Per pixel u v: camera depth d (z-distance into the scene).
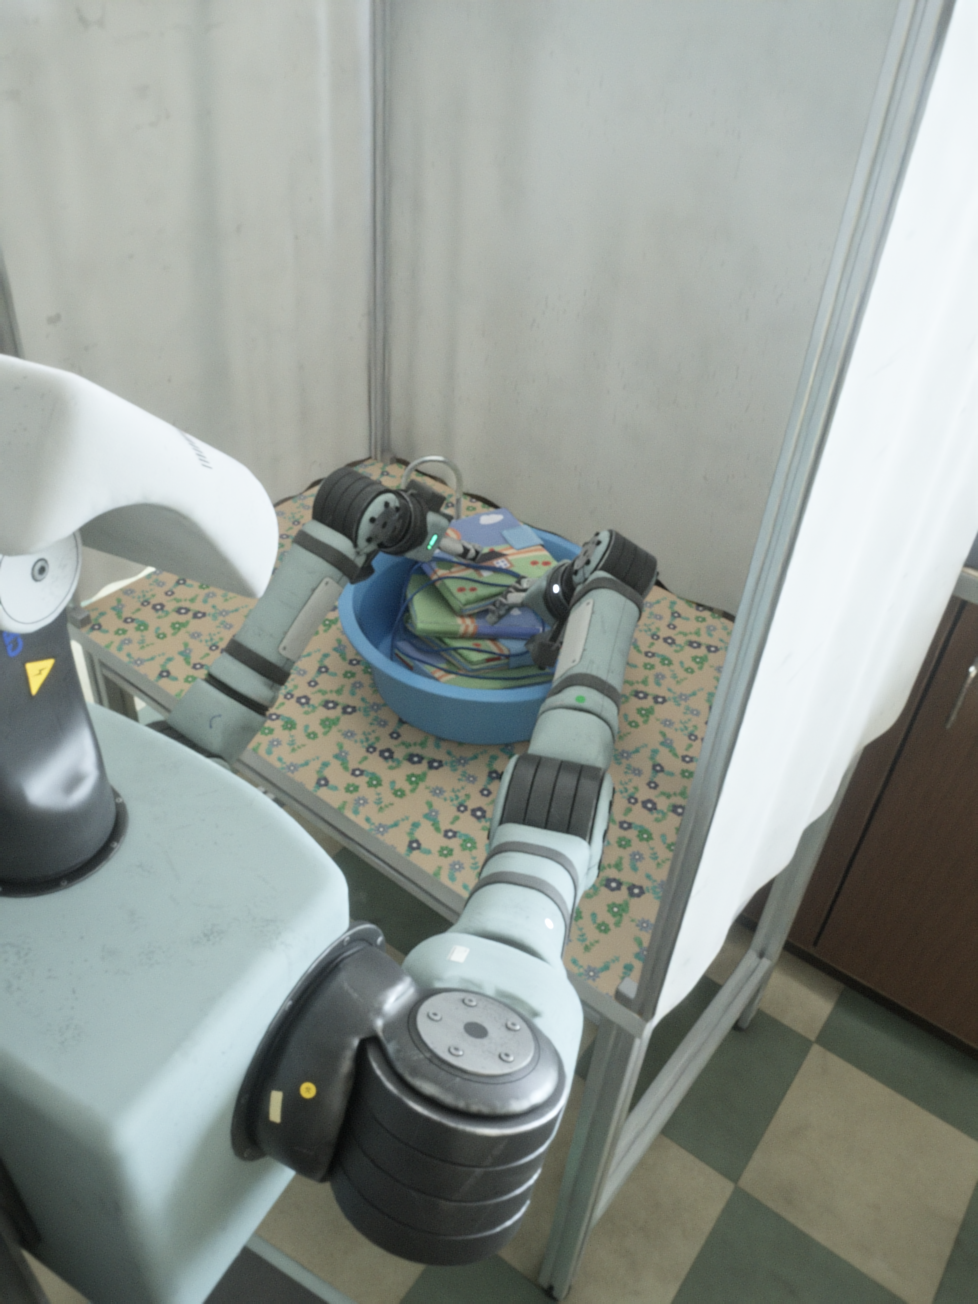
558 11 1.212
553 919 0.646
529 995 0.552
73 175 1.138
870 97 1.060
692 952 0.947
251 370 1.468
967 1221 1.600
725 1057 1.786
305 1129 0.483
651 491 1.462
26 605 0.399
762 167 1.153
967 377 0.784
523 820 0.778
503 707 1.192
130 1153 0.413
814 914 1.784
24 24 1.026
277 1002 0.483
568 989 0.580
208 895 0.496
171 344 1.342
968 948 1.623
